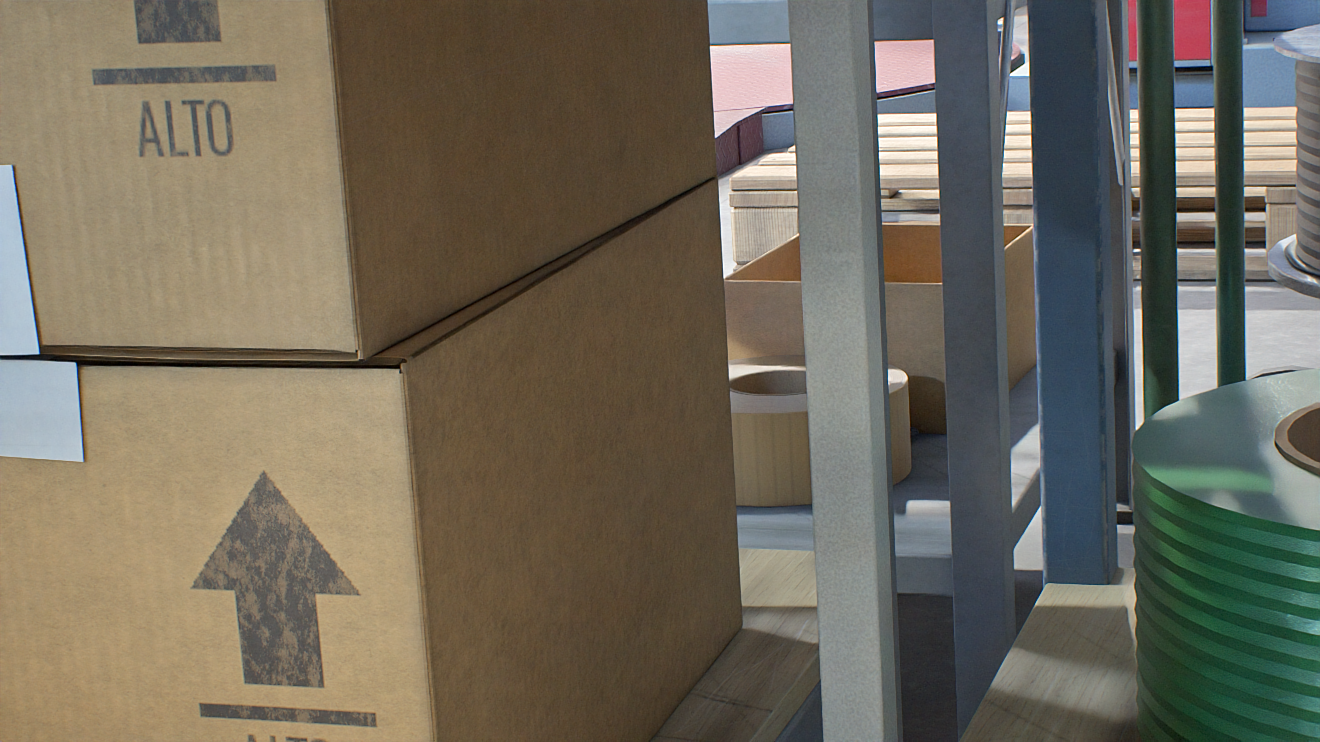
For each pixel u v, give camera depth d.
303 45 0.982
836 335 1.182
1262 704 1.162
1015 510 1.809
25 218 1.039
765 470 1.836
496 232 1.128
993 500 1.687
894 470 1.877
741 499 1.847
